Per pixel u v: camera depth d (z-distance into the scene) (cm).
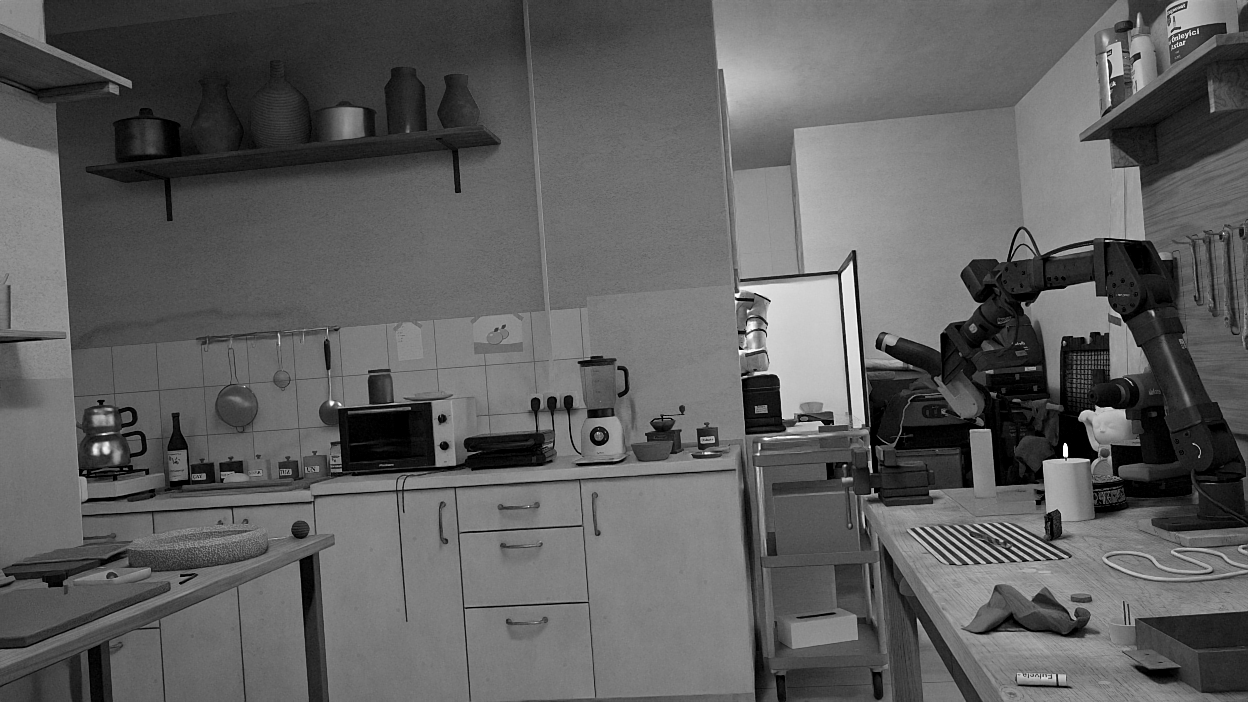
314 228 445.8
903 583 195.9
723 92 445.1
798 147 761.1
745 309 591.3
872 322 753.2
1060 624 115.0
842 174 756.9
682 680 365.8
